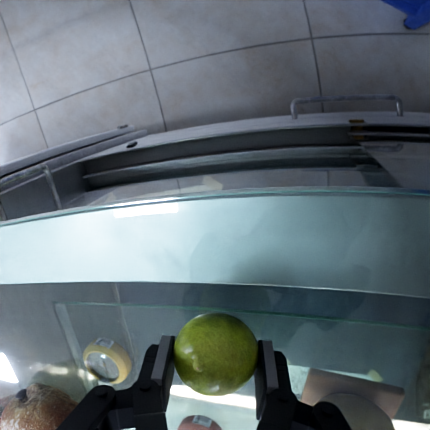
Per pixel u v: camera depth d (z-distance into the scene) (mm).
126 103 919
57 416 285
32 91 1035
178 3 644
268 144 432
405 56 439
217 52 692
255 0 548
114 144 745
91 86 932
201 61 729
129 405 154
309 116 524
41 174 568
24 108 1096
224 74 724
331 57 549
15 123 1156
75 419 147
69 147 657
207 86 769
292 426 128
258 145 442
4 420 314
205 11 628
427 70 426
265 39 606
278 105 704
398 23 398
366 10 423
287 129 402
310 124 380
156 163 532
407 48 424
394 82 495
